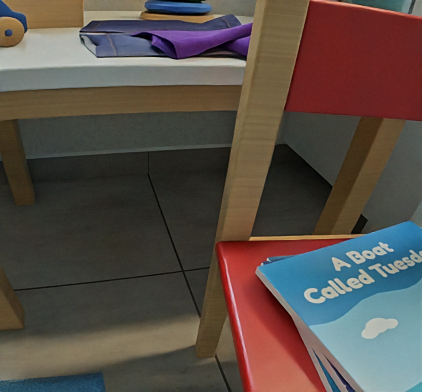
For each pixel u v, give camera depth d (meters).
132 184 0.892
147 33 0.342
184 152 0.923
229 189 0.294
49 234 0.709
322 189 0.946
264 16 0.200
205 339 0.462
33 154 0.819
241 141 0.259
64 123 0.789
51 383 0.438
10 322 0.497
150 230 0.749
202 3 0.513
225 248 0.317
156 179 0.921
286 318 0.256
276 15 0.200
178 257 0.690
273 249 0.320
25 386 0.428
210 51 0.308
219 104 0.360
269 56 0.217
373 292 0.250
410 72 0.238
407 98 0.253
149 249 0.700
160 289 0.616
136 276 0.638
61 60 0.269
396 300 0.244
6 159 0.694
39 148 0.813
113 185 0.881
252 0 0.708
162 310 0.578
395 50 0.226
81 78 0.266
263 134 0.256
